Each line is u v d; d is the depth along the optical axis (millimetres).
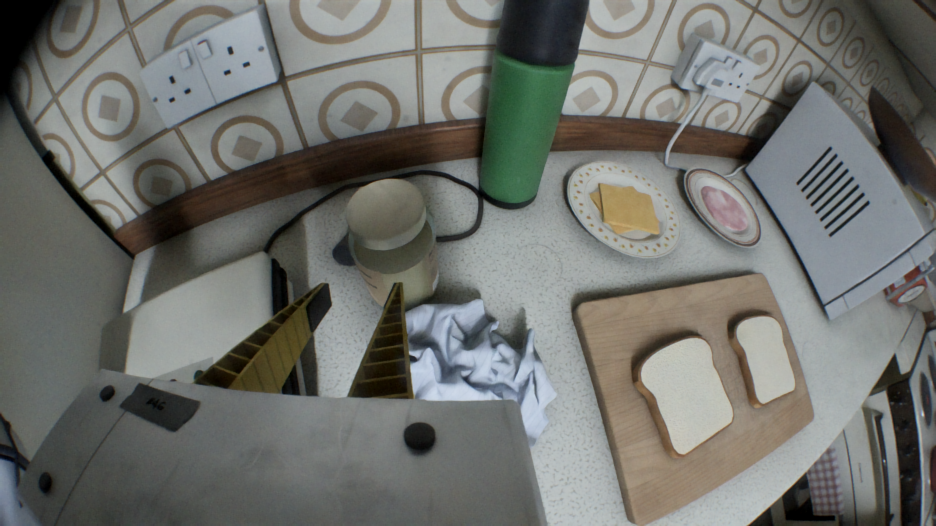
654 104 423
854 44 227
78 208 180
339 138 355
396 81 310
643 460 290
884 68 244
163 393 56
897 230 240
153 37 114
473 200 411
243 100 248
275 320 138
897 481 420
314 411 63
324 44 236
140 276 310
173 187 288
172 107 183
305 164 354
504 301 361
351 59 265
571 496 289
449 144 406
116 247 279
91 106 111
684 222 448
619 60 341
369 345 123
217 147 281
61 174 131
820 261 411
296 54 232
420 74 311
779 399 332
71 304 178
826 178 352
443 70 315
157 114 192
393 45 267
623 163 481
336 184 401
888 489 429
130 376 57
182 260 330
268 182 352
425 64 301
